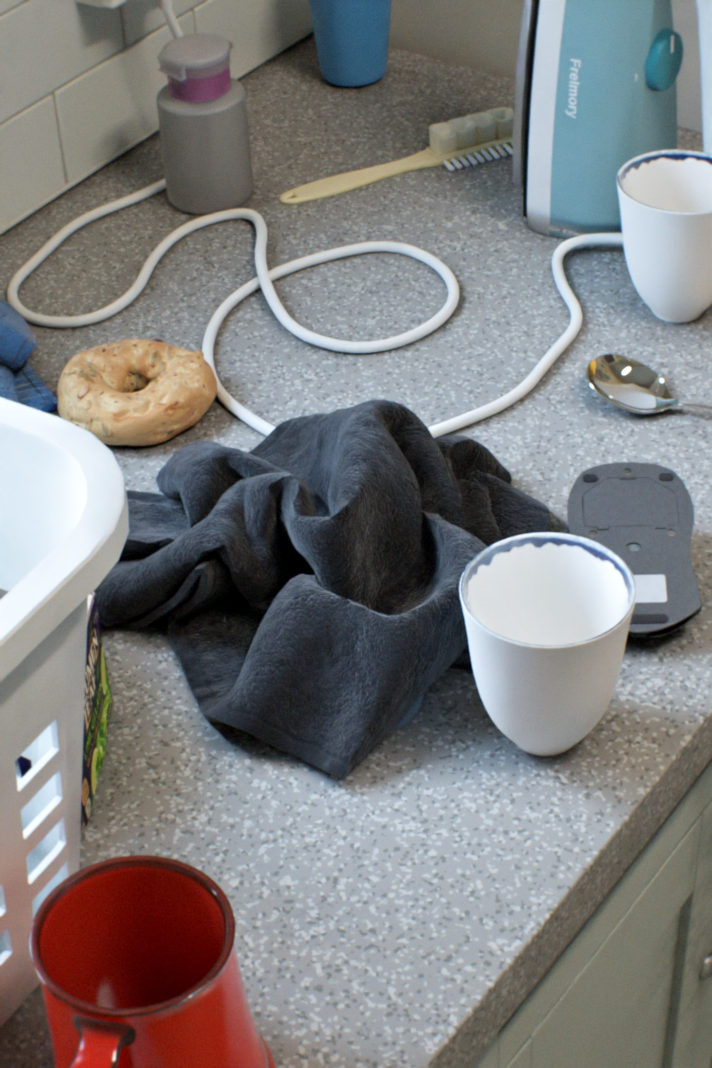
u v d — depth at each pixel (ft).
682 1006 4.232
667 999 4.206
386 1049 2.701
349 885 2.936
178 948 2.630
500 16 4.902
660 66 4.048
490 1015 2.813
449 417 3.814
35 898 2.924
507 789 3.069
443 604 3.138
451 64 4.973
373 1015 2.748
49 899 2.475
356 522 3.229
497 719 3.051
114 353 3.883
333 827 3.027
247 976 2.812
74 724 2.586
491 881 2.927
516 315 4.073
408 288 4.170
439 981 2.788
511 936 2.845
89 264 4.313
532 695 2.950
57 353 4.052
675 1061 4.368
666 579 3.298
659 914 3.818
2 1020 2.736
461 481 3.515
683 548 3.331
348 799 3.070
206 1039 2.421
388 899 2.911
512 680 2.943
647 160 3.968
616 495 3.398
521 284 4.162
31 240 4.407
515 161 4.234
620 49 4.014
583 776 3.081
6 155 4.345
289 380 3.934
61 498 2.554
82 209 4.500
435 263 4.204
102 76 4.517
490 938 2.844
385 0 4.745
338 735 3.107
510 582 3.094
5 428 2.560
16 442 2.561
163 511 3.574
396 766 3.119
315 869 2.964
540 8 4.037
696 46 4.607
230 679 3.269
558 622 3.147
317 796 3.078
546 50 4.067
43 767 2.544
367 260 4.263
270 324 4.091
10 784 2.480
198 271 4.264
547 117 4.141
